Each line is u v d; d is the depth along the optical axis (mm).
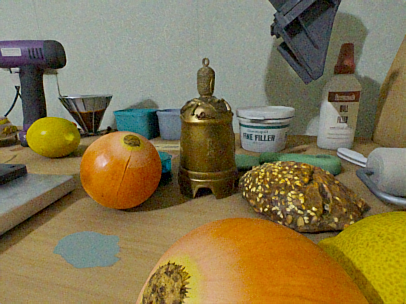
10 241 197
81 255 178
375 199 249
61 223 221
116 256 176
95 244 190
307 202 194
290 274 58
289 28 296
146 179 219
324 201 197
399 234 87
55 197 255
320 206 192
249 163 346
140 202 231
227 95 631
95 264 169
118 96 727
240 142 501
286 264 61
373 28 505
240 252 63
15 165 292
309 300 54
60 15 711
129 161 209
